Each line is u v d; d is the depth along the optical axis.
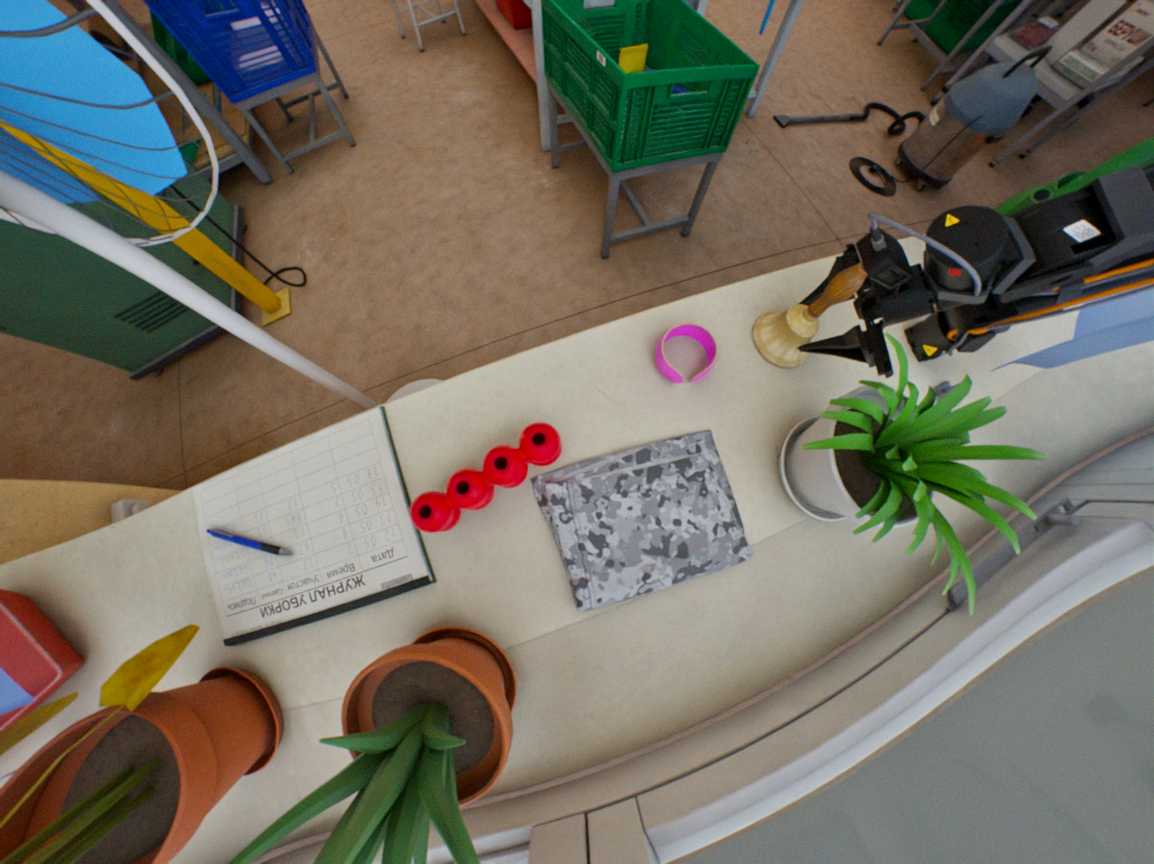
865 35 1.935
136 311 0.946
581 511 0.387
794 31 1.902
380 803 0.145
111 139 0.231
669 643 0.365
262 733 0.298
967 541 0.387
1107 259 0.210
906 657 0.291
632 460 0.401
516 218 1.411
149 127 0.232
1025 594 0.271
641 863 0.201
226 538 0.362
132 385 1.241
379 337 1.287
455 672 0.271
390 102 1.618
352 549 0.374
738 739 0.301
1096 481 0.367
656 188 1.460
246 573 0.363
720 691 0.353
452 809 0.186
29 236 0.678
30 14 0.188
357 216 1.420
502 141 1.522
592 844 0.233
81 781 0.228
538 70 1.129
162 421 1.205
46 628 0.332
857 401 0.261
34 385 1.237
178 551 0.373
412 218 1.413
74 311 0.848
